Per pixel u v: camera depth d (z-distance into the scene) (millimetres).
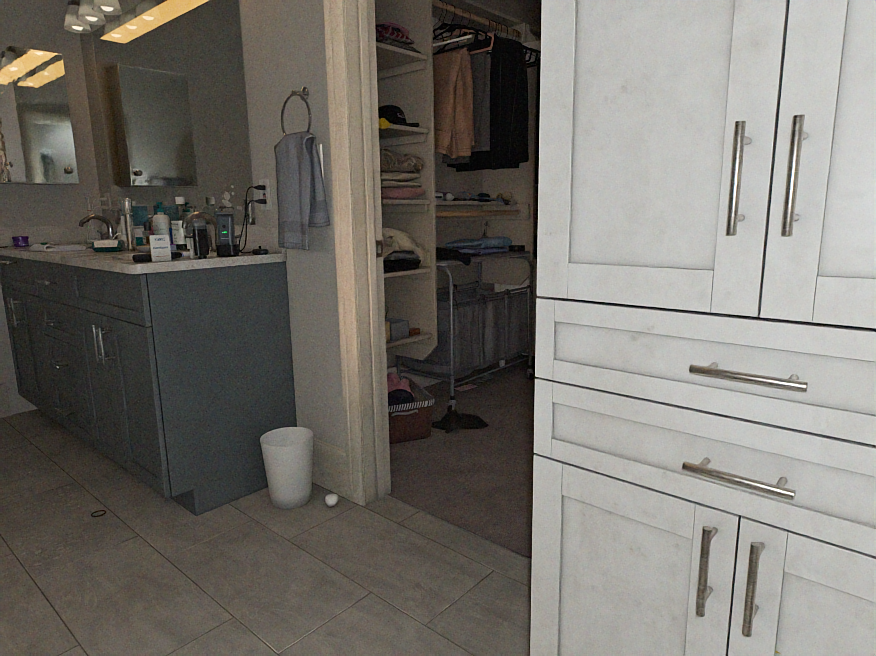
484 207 3717
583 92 875
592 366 929
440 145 2965
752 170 735
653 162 822
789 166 671
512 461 2456
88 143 3265
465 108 2936
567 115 889
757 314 758
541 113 918
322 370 2159
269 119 2135
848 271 691
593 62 857
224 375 2066
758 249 744
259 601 1594
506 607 1554
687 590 888
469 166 3328
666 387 853
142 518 2042
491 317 3236
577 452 971
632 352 887
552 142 913
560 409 989
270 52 2069
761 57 709
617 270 875
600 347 922
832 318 703
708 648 872
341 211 1925
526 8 3864
